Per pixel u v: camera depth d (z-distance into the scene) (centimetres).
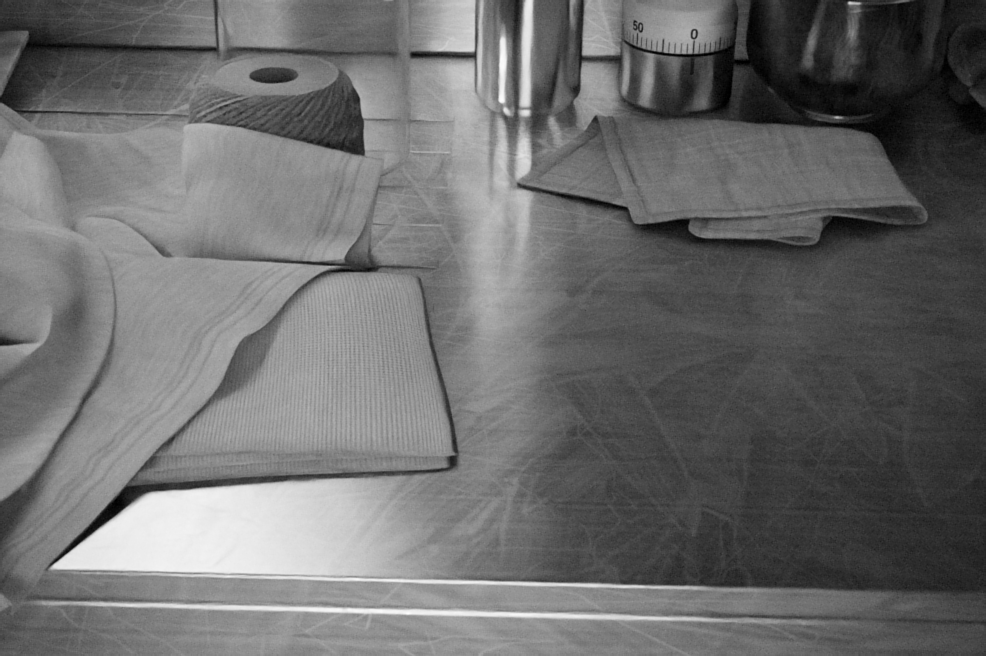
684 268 80.5
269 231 76.9
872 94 93.6
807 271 80.4
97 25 104.8
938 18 93.5
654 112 97.8
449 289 78.2
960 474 65.5
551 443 66.9
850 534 61.9
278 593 59.5
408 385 69.1
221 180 77.5
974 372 72.4
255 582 59.3
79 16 104.6
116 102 97.7
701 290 78.5
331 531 61.5
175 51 105.3
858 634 59.9
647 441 67.2
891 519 62.8
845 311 77.0
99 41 105.2
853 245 83.0
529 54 94.6
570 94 96.8
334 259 75.2
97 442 64.6
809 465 65.9
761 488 64.4
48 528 60.9
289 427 66.3
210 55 104.8
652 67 96.5
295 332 71.1
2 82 94.2
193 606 59.9
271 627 60.2
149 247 77.1
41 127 94.2
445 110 97.5
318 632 60.2
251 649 60.6
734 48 97.8
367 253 76.8
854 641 60.0
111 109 96.4
